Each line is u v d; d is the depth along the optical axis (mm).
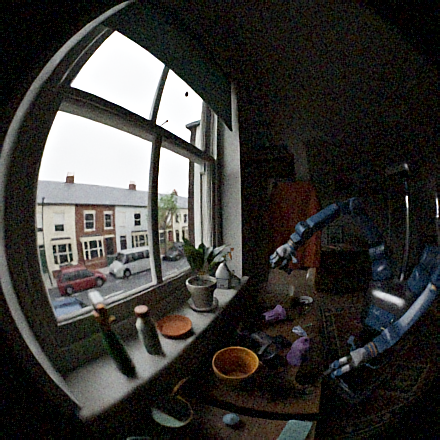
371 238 634
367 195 2287
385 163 2055
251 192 1168
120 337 316
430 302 140
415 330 618
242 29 568
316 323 662
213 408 247
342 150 2417
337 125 1874
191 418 155
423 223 2053
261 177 1538
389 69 425
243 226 983
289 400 252
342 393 412
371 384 334
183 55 402
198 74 526
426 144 971
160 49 287
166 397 209
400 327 204
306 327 647
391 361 499
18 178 91
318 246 1041
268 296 869
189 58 441
